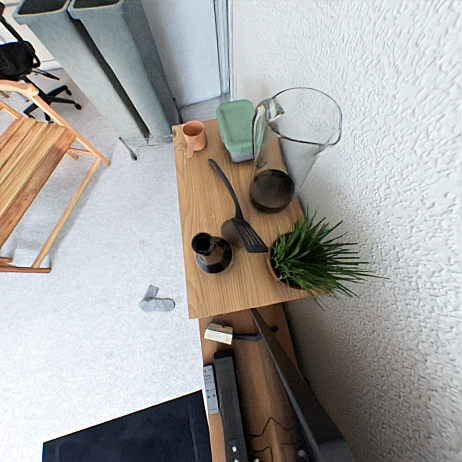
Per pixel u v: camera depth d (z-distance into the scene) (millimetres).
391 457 271
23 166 1043
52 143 1078
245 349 613
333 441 107
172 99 1409
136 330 1078
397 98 171
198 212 394
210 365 588
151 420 927
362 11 190
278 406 266
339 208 286
